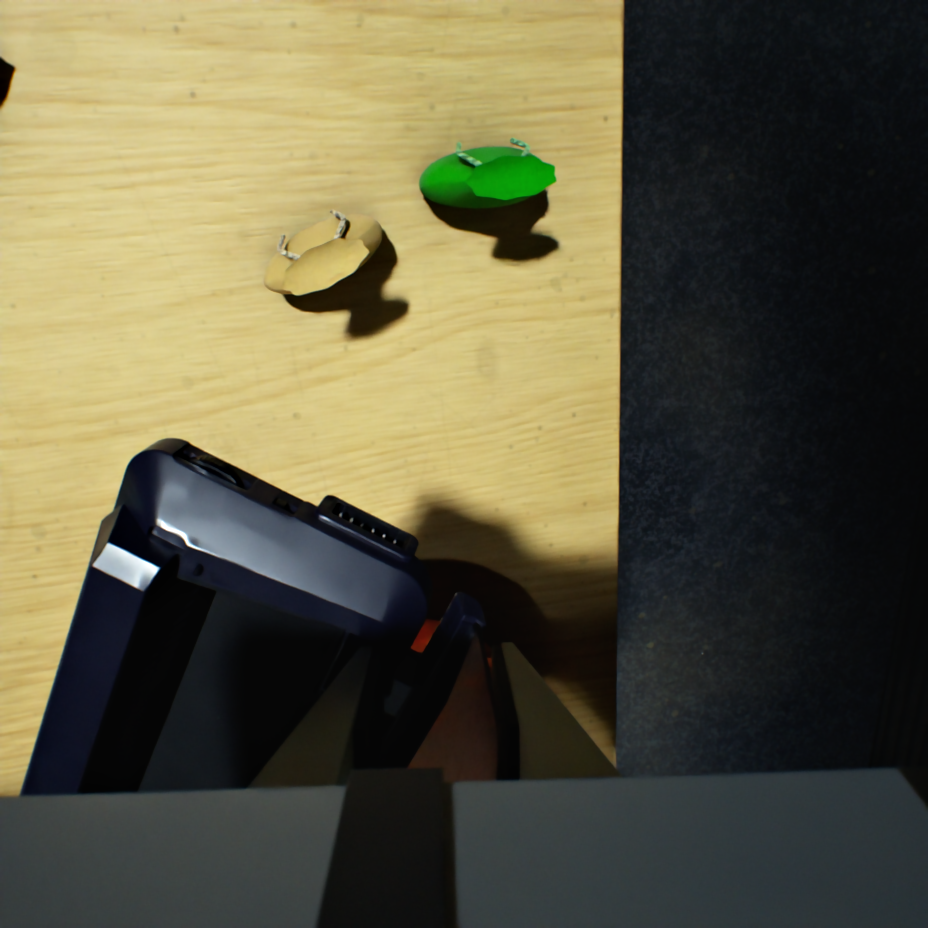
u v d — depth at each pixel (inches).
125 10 13.40
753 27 42.86
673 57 42.62
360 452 17.40
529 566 19.50
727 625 59.28
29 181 14.09
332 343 16.33
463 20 14.51
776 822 2.00
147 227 14.77
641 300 47.70
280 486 17.33
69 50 13.45
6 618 17.22
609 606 20.49
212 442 16.63
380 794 2.11
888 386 53.82
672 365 49.84
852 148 46.69
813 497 56.22
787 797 2.12
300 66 14.26
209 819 2.06
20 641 17.50
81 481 16.38
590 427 18.33
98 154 14.14
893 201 48.56
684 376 50.32
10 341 15.05
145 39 13.62
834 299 50.37
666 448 52.13
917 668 65.11
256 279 15.53
